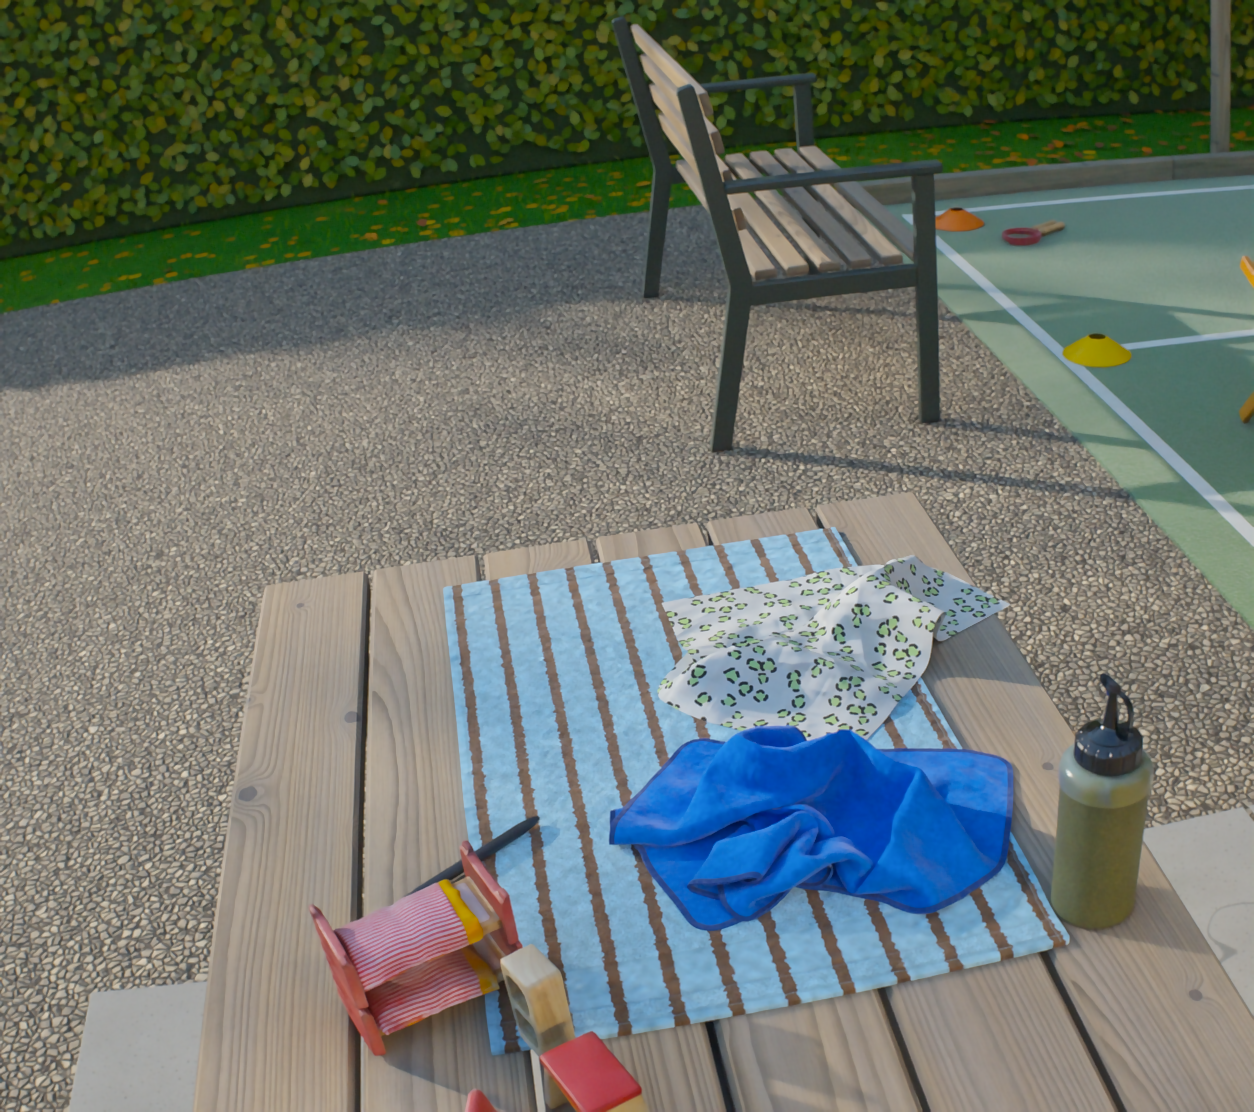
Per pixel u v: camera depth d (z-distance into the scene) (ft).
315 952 3.586
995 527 10.475
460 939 3.248
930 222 11.353
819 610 4.776
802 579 4.958
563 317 15.185
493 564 5.285
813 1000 3.303
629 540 5.349
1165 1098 2.909
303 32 19.405
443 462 12.309
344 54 19.630
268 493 12.114
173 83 19.434
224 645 10.007
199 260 18.703
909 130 21.274
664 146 14.766
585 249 17.227
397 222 18.961
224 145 19.983
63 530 11.892
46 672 9.885
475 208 19.371
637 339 14.417
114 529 11.806
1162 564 9.799
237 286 17.448
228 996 3.460
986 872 3.582
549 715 4.403
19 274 19.007
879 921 3.497
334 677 4.717
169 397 14.357
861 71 20.722
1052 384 12.560
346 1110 3.116
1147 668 8.745
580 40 20.016
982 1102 2.977
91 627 10.394
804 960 3.407
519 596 5.041
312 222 19.696
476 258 17.343
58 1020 6.871
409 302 16.136
